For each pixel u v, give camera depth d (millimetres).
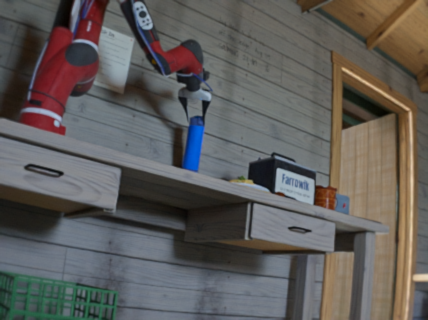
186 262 2028
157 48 1620
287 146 2516
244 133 2344
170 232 2003
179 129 2112
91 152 1263
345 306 3476
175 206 1914
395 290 3134
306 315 2226
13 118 1665
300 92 2652
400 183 3336
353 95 3654
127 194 1770
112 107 1926
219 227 1736
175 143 2088
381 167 3494
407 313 3003
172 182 1465
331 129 2761
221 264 2138
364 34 3163
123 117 1951
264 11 2583
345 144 3919
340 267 3637
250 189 1585
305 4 2757
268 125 2454
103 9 1711
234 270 2177
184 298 1993
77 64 1376
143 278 1892
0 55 1661
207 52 2285
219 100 2279
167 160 2050
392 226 3261
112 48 1962
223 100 2294
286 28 2674
